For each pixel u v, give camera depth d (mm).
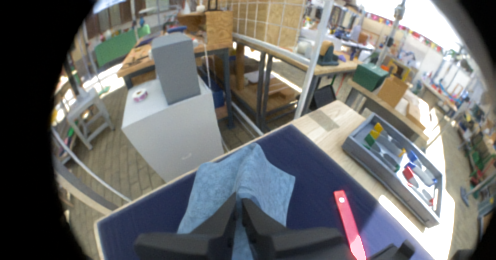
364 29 4393
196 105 517
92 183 598
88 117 1025
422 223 214
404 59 3918
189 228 154
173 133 514
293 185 255
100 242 94
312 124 394
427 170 286
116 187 683
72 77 409
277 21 683
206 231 55
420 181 282
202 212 159
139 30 1976
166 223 173
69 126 653
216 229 59
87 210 440
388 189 277
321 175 285
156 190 205
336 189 266
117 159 832
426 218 199
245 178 118
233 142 1190
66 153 471
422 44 3089
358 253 178
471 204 888
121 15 1828
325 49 588
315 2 4390
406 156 342
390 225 216
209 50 734
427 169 307
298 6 676
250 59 1886
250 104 1297
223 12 613
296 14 713
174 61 369
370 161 283
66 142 486
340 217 227
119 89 1544
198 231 54
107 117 890
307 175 281
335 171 296
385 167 259
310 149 329
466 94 2570
